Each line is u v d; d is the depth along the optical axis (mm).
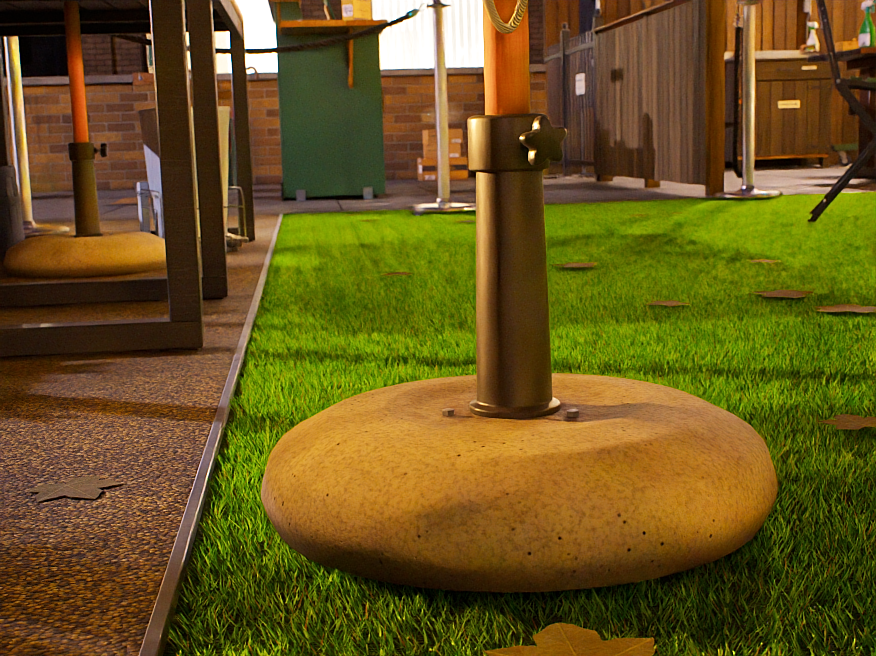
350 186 7186
